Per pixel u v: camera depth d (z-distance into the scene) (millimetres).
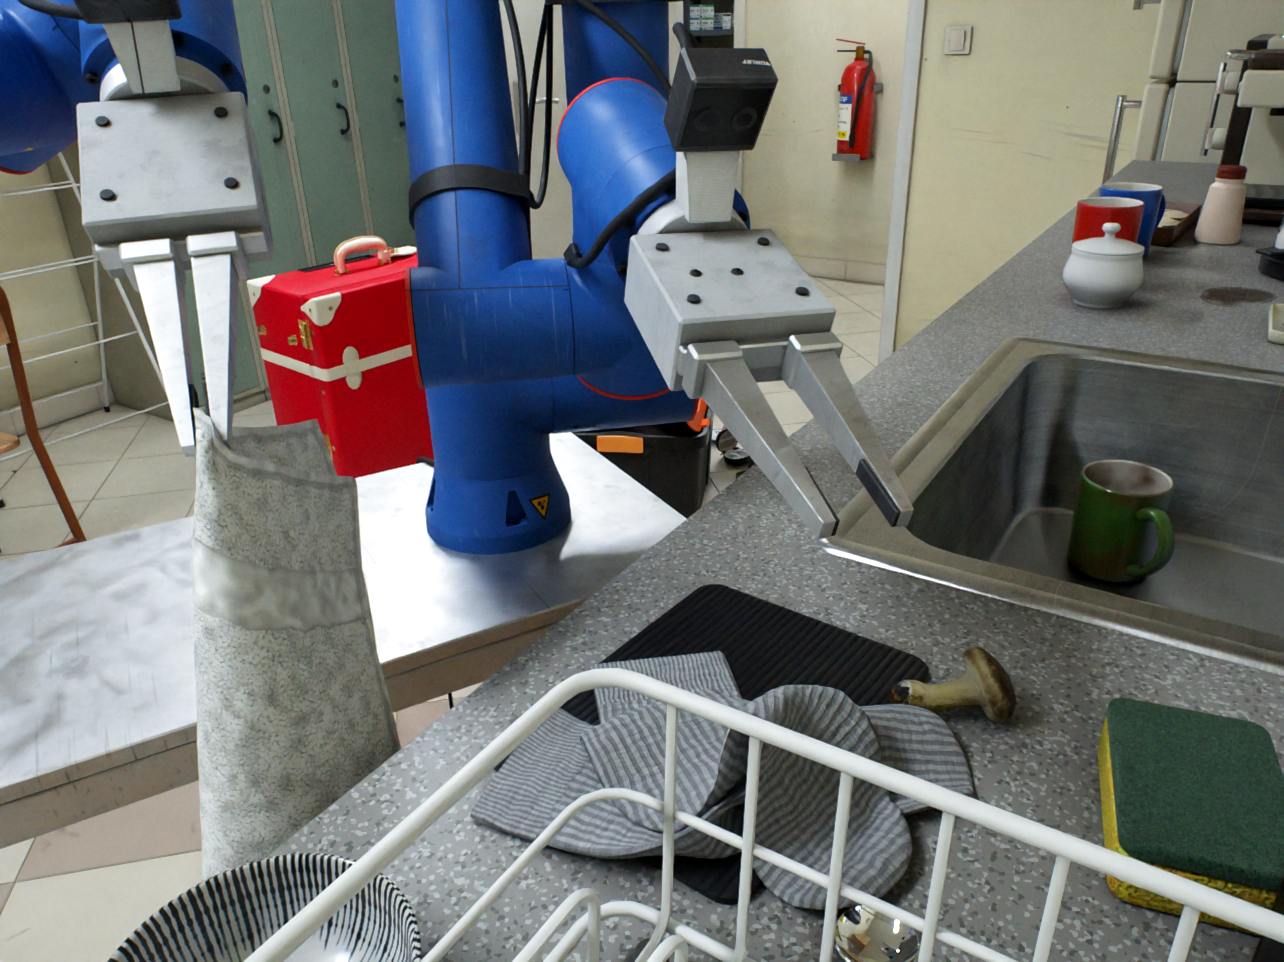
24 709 725
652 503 1012
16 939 1441
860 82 4378
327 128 3483
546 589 862
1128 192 1307
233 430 437
